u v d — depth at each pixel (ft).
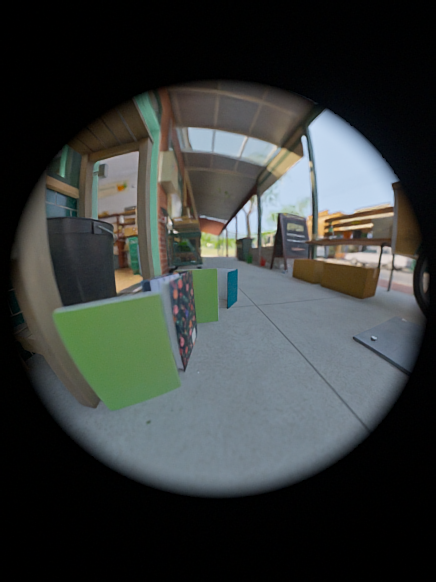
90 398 0.466
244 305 2.117
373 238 2.131
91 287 0.839
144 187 1.290
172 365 0.673
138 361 0.551
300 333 1.266
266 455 0.343
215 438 0.438
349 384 0.585
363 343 0.889
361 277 2.015
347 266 2.331
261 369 0.872
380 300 1.897
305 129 4.000
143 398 0.597
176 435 0.441
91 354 0.418
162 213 5.242
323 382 0.663
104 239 0.912
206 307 1.552
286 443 0.377
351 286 2.263
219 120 5.090
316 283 3.474
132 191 10.010
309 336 1.194
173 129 5.126
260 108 3.850
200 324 1.561
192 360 0.987
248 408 0.590
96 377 0.436
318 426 0.413
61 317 0.333
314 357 0.905
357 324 1.249
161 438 0.416
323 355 0.905
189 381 0.786
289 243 5.610
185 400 0.644
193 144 7.358
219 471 0.295
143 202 1.345
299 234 5.652
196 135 6.424
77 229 0.653
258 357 0.999
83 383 0.457
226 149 7.785
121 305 0.469
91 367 0.421
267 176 9.154
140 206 1.354
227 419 0.535
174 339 0.807
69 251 0.641
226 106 4.047
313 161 4.522
